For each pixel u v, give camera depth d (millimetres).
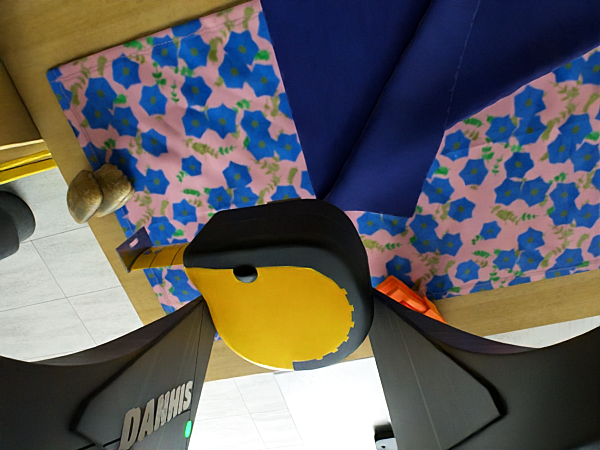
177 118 252
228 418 1712
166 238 293
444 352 75
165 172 269
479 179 260
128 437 69
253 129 253
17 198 1260
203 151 261
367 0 215
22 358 1618
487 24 217
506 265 288
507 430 55
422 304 288
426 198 268
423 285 300
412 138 241
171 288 314
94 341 1547
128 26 230
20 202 1259
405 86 229
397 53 227
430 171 259
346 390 382
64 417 51
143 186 275
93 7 226
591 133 242
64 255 1366
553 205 265
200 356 118
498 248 282
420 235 281
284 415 1683
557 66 218
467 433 65
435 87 232
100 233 295
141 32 231
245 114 249
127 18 228
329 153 256
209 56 234
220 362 350
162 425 86
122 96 248
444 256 288
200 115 250
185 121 252
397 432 108
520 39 219
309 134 251
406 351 97
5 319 1522
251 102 245
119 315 1477
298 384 382
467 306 308
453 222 275
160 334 87
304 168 262
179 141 259
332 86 237
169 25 228
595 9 209
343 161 258
